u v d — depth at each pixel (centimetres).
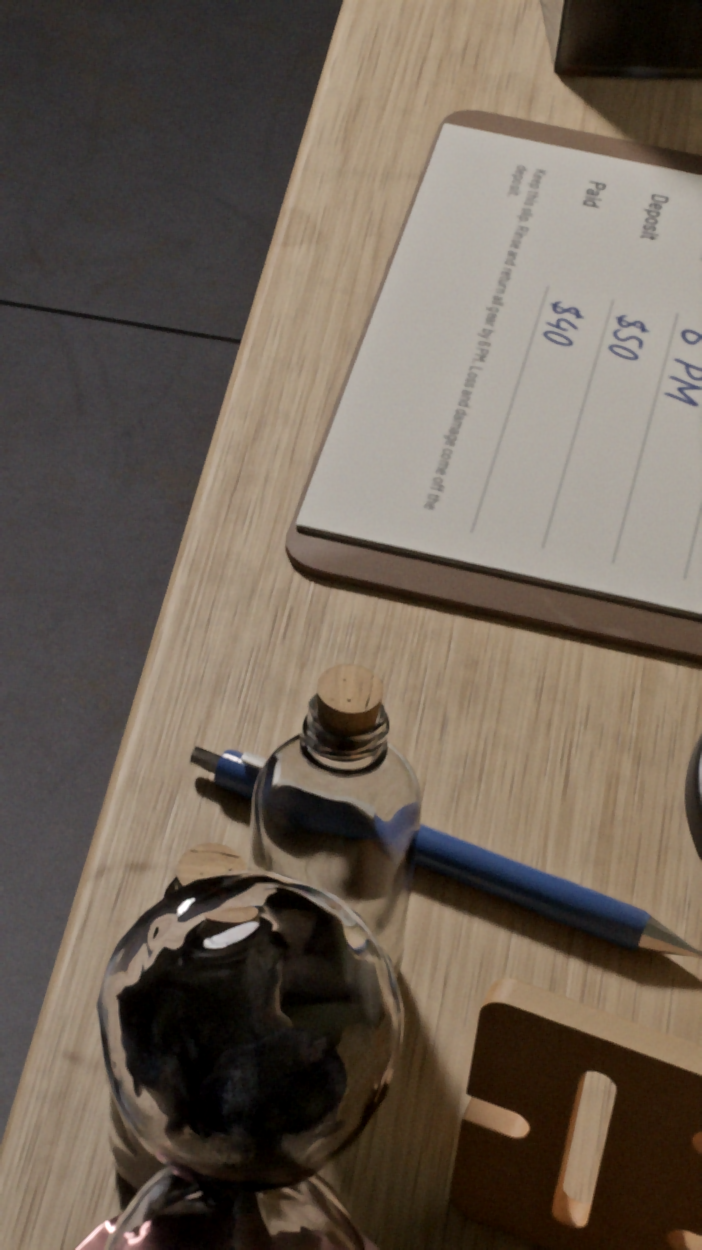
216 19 263.3
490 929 78.5
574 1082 67.5
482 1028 67.6
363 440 90.4
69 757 203.0
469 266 96.5
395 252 97.1
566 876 80.0
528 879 78.5
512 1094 68.7
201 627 85.3
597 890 79.7
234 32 262.2
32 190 244.9
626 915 77.9
